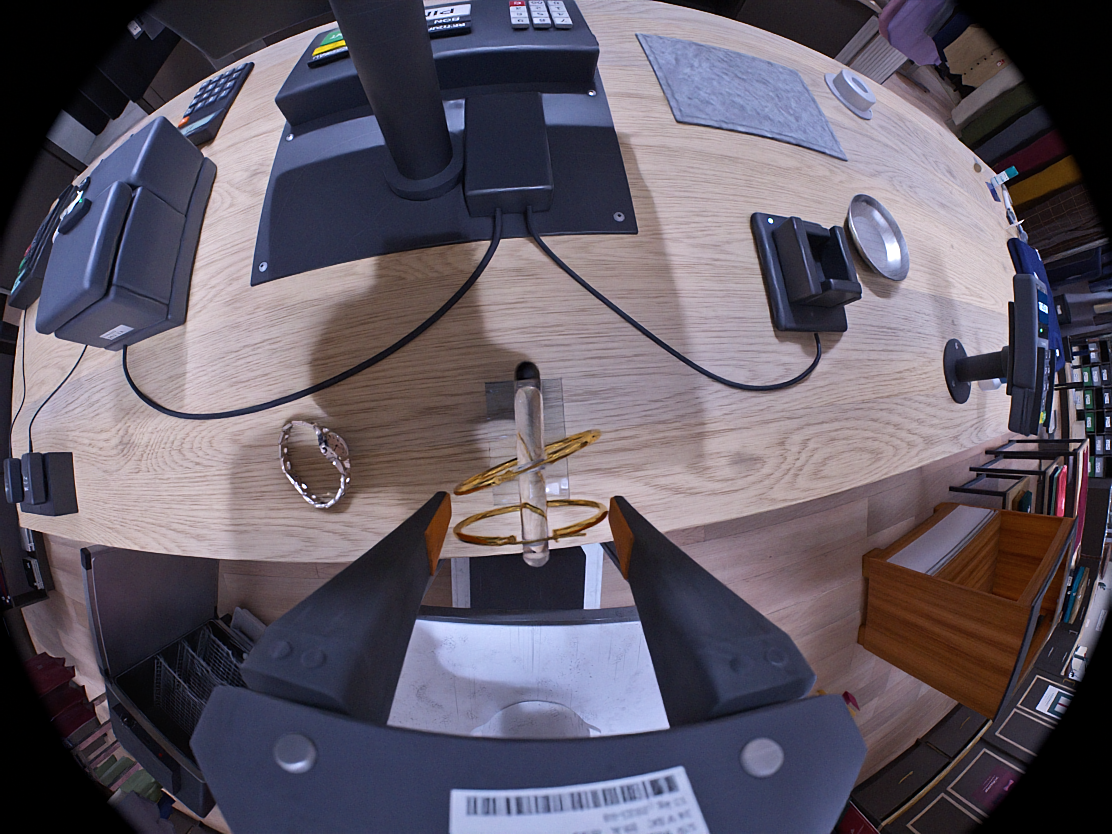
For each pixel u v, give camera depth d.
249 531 0.257
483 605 0.956
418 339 0.275
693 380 0.292
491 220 0.277
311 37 0.267
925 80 1.711
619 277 0.289
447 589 1.192
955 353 0.324
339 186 0.266
